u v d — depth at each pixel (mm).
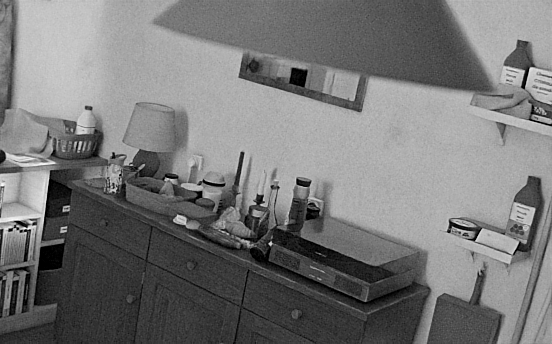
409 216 3122
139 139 3561
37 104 4389
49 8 4286
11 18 4379
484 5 2892
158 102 3855
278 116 3453
